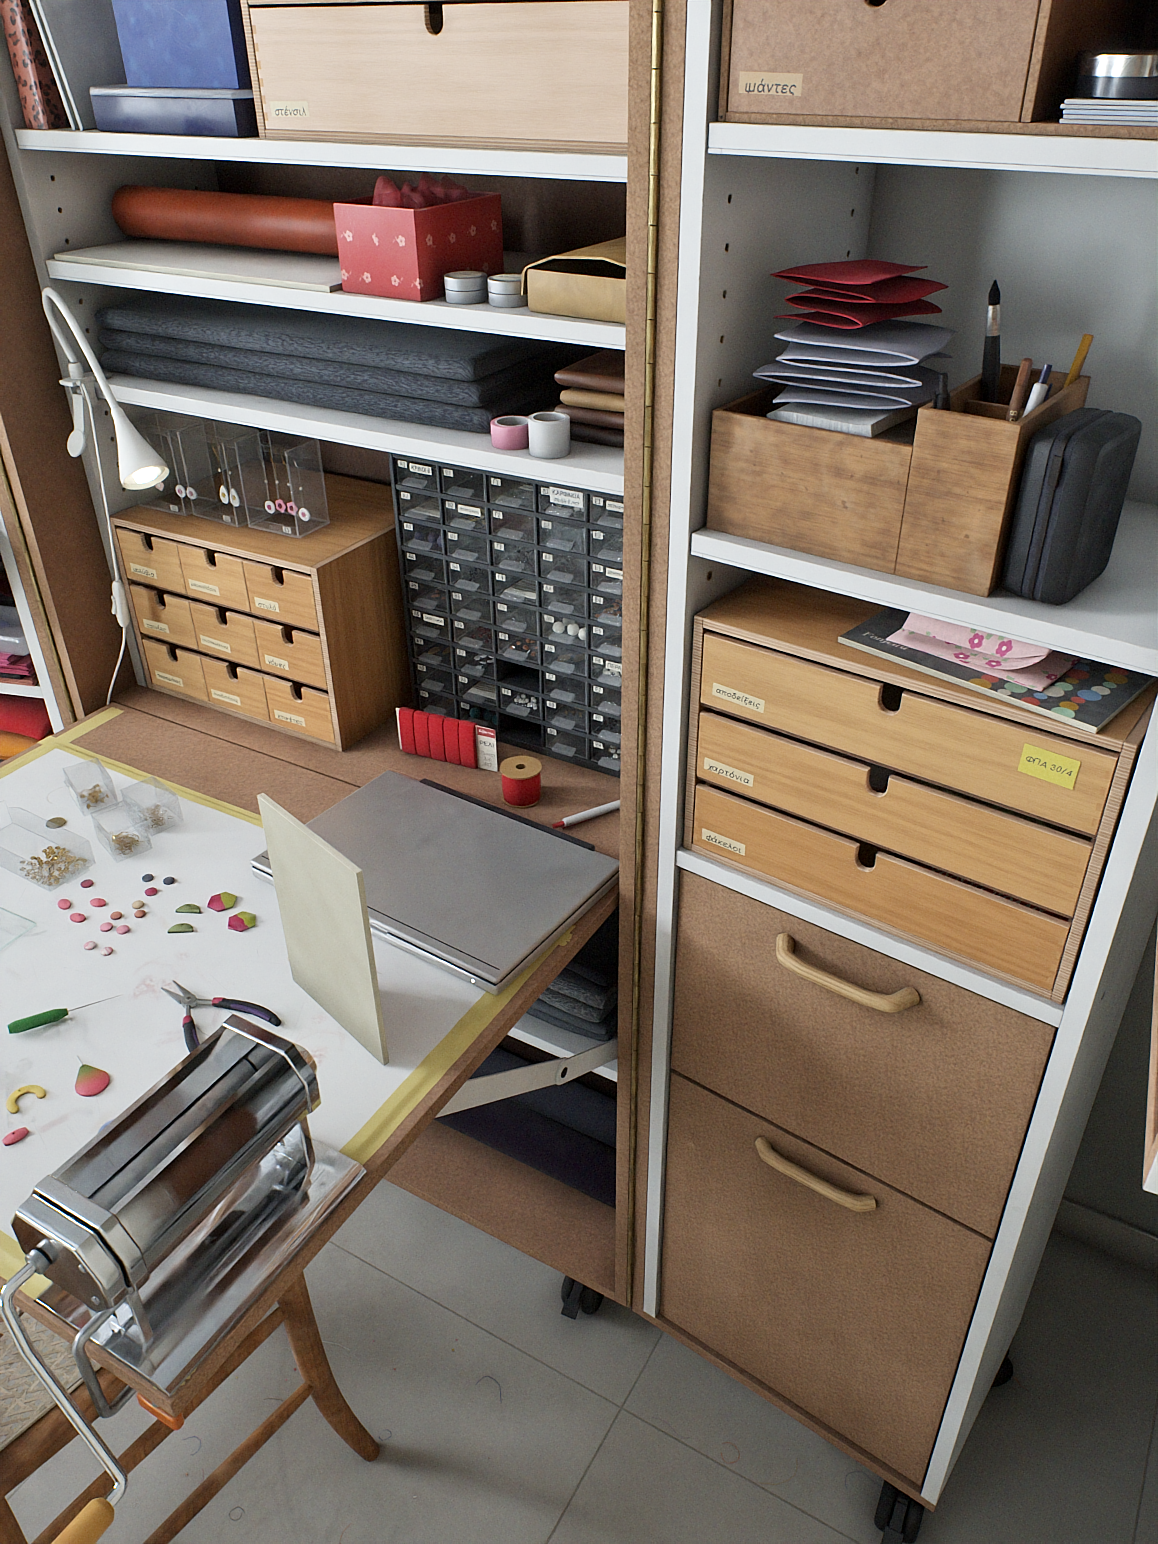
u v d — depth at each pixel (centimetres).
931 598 83.6
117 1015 106.4
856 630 94.1
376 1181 92.7
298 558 133.7
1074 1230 171.6
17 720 160.9
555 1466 146.5
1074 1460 146.3
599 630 130.1
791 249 92.3
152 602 149.6
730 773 103.4
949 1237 112.5
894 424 86.1
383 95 100.9
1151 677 86.9
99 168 132.7
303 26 101.6
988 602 82.0
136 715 152.7
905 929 99.3
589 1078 174.7
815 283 85.6
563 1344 159.9
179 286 121.7
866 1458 136.9
